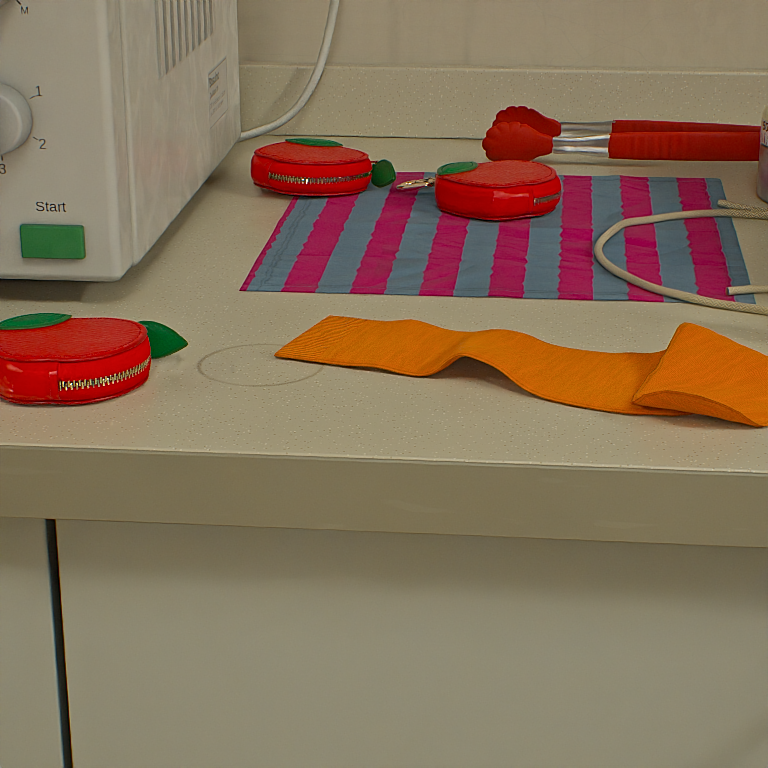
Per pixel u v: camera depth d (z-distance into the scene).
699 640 0.785
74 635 0.816
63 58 0.887
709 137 1.201
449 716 0.811
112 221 0.914
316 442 0.762
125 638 0.814
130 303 0.941
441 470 0.743
